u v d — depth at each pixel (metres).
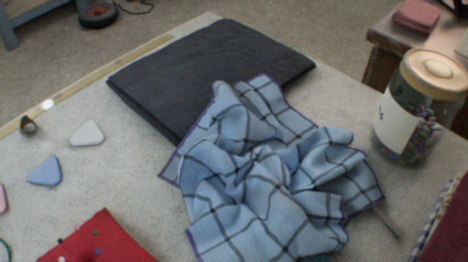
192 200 0.325
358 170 0.347
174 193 0.343
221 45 0.486
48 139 0.385
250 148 0.357
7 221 0.311
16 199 0.329
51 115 0.412
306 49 1.889
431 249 0.250
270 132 0.368
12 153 0.369
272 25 2.053
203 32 0.510
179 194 0.343
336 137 0.351
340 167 0.335
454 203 0.278
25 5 1.835
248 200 0.330
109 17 1.974
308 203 0.307
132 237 0.290
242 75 0.437
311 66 0.467
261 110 0.394
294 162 0.356
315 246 0.276
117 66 0.479
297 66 0.457
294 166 0.357
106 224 0.285
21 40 1.932
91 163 0.364
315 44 1.929
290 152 0.350
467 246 0.251
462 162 0.379
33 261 0.269
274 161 0.335
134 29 1.992
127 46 1.869
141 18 2.082
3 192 0.328
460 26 0.531
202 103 0.401
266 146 0.349
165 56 0.467
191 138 0.366
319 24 2.088
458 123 0.491
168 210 0.330
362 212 0.334
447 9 0.573
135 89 0.419
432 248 0.251
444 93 0.291
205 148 0.319
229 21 0.535
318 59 1.829
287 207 0.288
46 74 1.698
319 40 1.960
